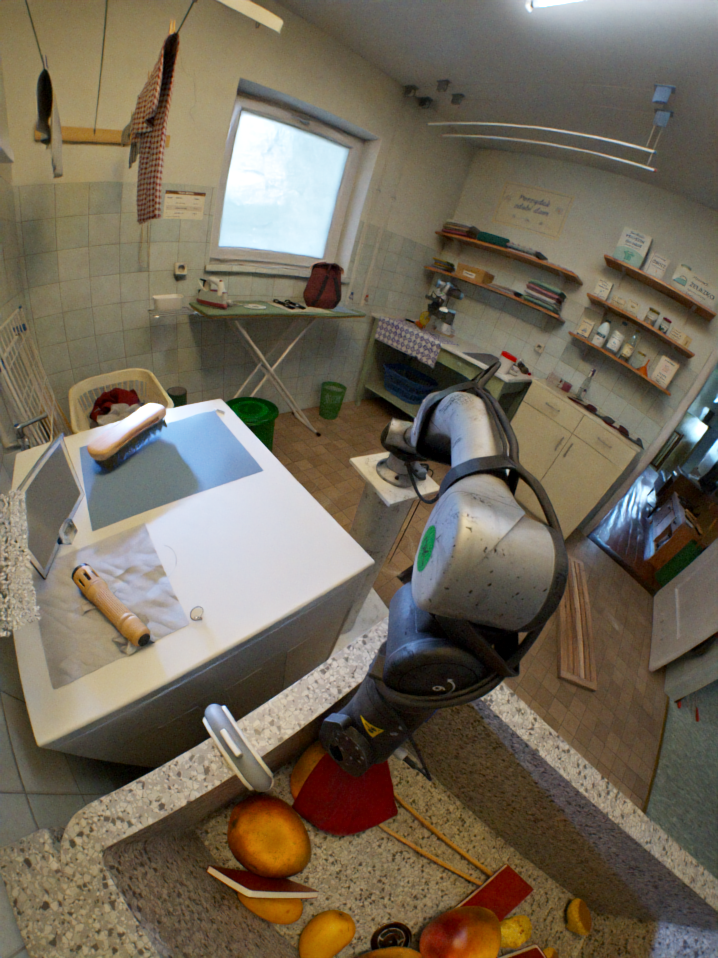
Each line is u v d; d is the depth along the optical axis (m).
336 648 1.193
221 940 0.144
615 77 0.398
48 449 0.301
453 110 1.110
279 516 0.507
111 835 0.147
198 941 0.123
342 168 1.408
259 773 0.229
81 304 0.997
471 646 0.159
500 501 0.162
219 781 0.223
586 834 0.261
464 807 0.446
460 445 0.219
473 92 0.861
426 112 1.167
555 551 0.141
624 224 1.219
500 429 0.207
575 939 0.219
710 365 1.210
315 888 0.303
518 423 2.022
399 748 0.246
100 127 0.493
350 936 0.224
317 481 1.926
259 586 0.407
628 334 1.561
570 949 0.205
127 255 1.001
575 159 1.143
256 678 0.478
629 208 1.134
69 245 0.774
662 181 0.845
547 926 0.249
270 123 0.979
